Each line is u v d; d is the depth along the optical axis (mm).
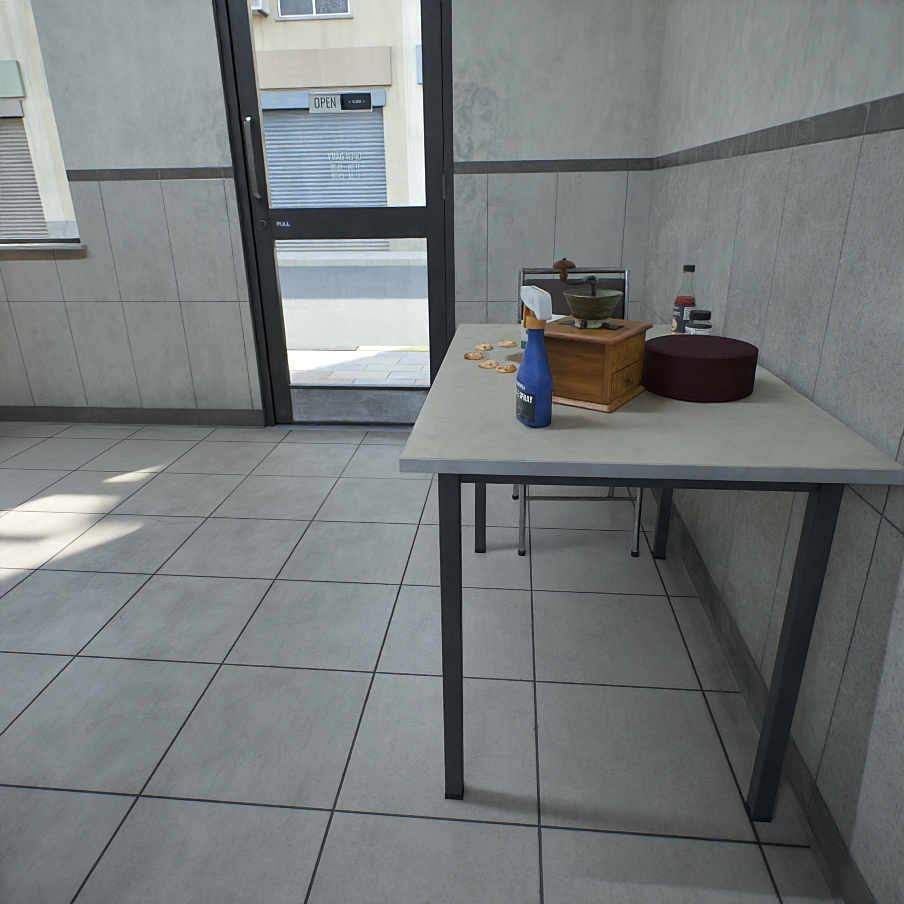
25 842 1233
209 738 1464
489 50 2702
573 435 1073
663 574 2061
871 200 1061
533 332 1075
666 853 1194
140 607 1937
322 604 1937
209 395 3381
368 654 1723
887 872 976
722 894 1123
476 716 1513
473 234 2969
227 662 1702
